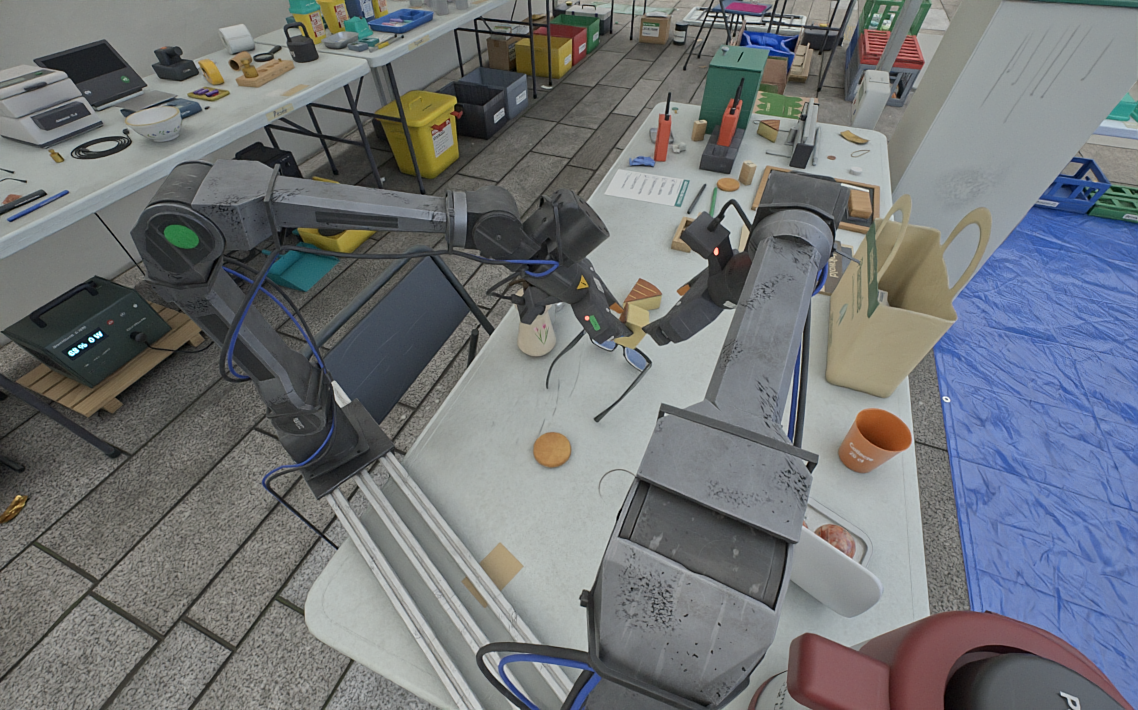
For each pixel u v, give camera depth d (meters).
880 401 0.795
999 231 1.603
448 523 0.664
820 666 0.288
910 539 0.642
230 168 0.419
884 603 0.589
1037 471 1.498
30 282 1.846
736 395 0.254
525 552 0.636
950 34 1.548
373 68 3.042
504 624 0.561
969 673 0.269
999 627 0.291
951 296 0.689
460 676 0.527
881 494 0.685
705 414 0.248
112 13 1.856
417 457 0.735
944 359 1.815
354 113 2.083
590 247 0.513
